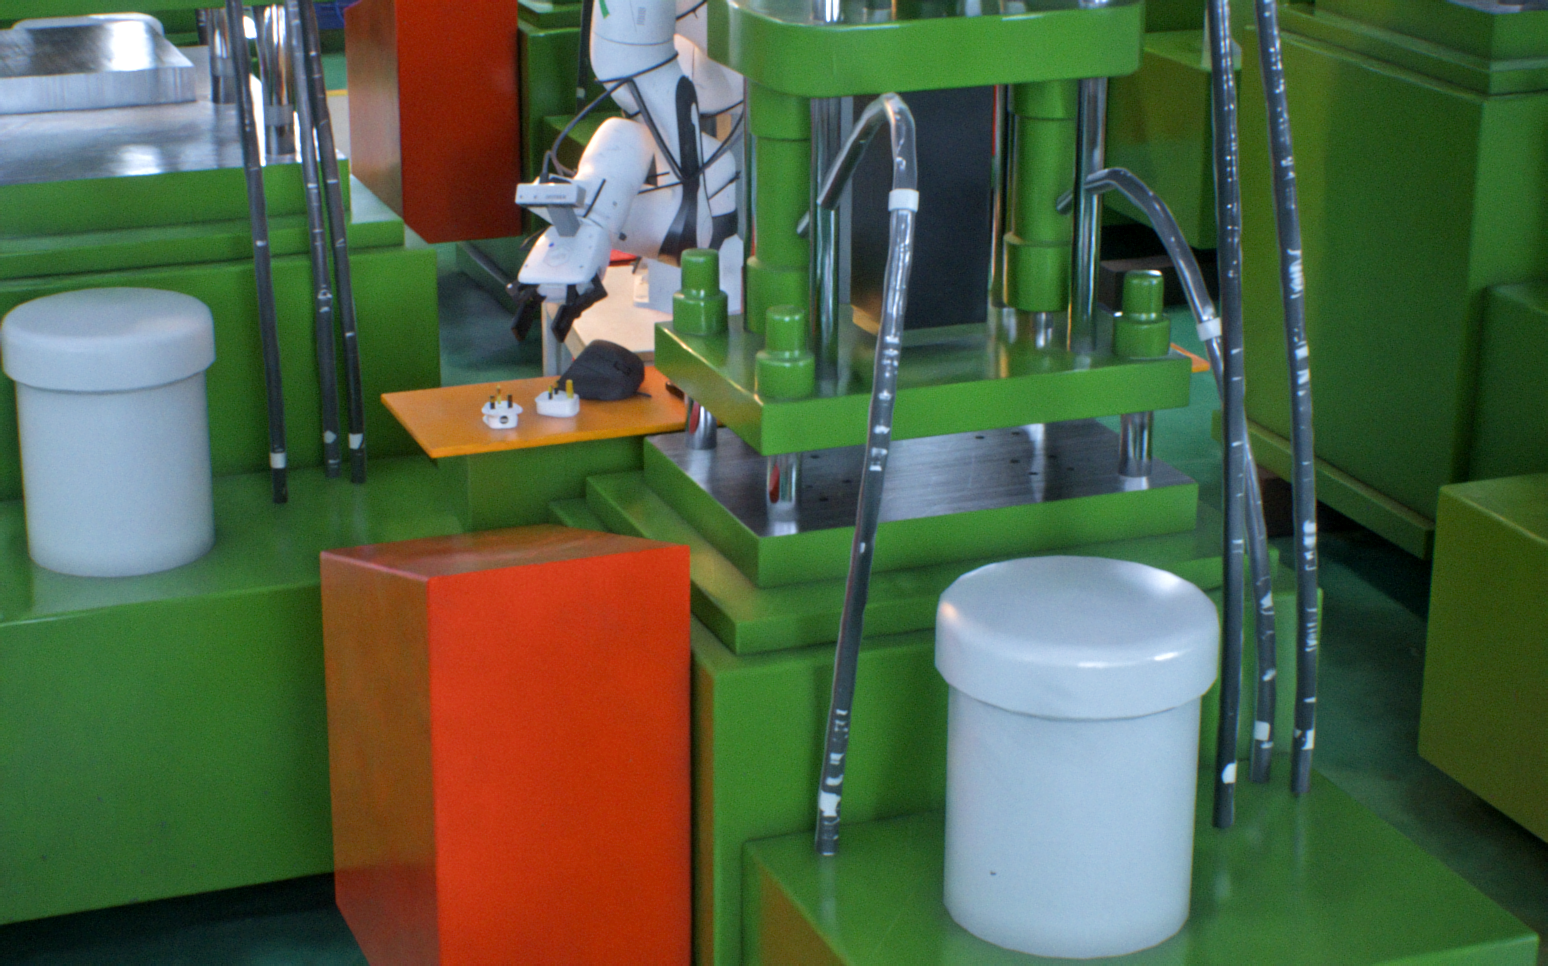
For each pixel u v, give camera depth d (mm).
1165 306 7287
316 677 4076
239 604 4004
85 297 4113
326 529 4234
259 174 4178
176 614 3976
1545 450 4936
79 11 4312
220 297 4382
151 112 4850
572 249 3821
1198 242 7155
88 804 4014
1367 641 5180
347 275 4319
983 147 3413
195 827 4080
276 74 4499
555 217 3821
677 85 3880
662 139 3881
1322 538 5685
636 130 3928
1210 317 3282
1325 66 5388
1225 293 3076
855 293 3531
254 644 4029
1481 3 5148
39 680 3936
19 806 3980
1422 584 5448
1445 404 5146
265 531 4226
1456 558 4399
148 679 3990
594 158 3899
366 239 4476
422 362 4525
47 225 4390
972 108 3393
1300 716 3354
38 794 3985
